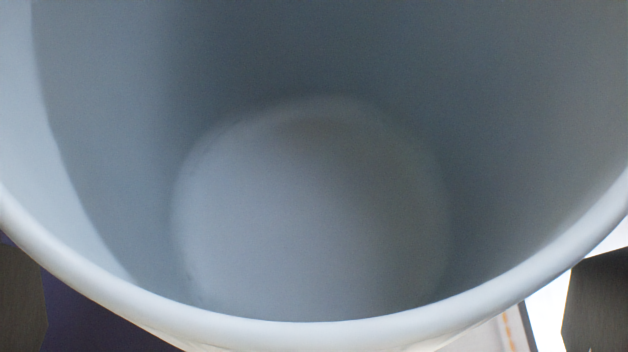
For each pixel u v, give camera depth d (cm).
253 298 19.8
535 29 14.7
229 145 20.7
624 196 9.3
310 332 9.0
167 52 17.4
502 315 20.1
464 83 17.8
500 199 17.0
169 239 19.7
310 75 20.3
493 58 16.4
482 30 16.3
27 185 11.1
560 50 14.0
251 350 9.0
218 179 20.5
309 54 19.6
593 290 11.8
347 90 20.6
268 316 19.7
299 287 19.9
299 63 19.9
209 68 18.9
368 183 20.5
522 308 20.2
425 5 17.1
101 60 15.5
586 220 9.3
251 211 20.3
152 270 17.5
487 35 16.2
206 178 20.5
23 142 12.1
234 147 20.7
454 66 17.7
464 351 19.9
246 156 20.6
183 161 20.1
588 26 12.9
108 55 15.7
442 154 19.9
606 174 10.5
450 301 9.1
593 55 12.8
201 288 19.8
